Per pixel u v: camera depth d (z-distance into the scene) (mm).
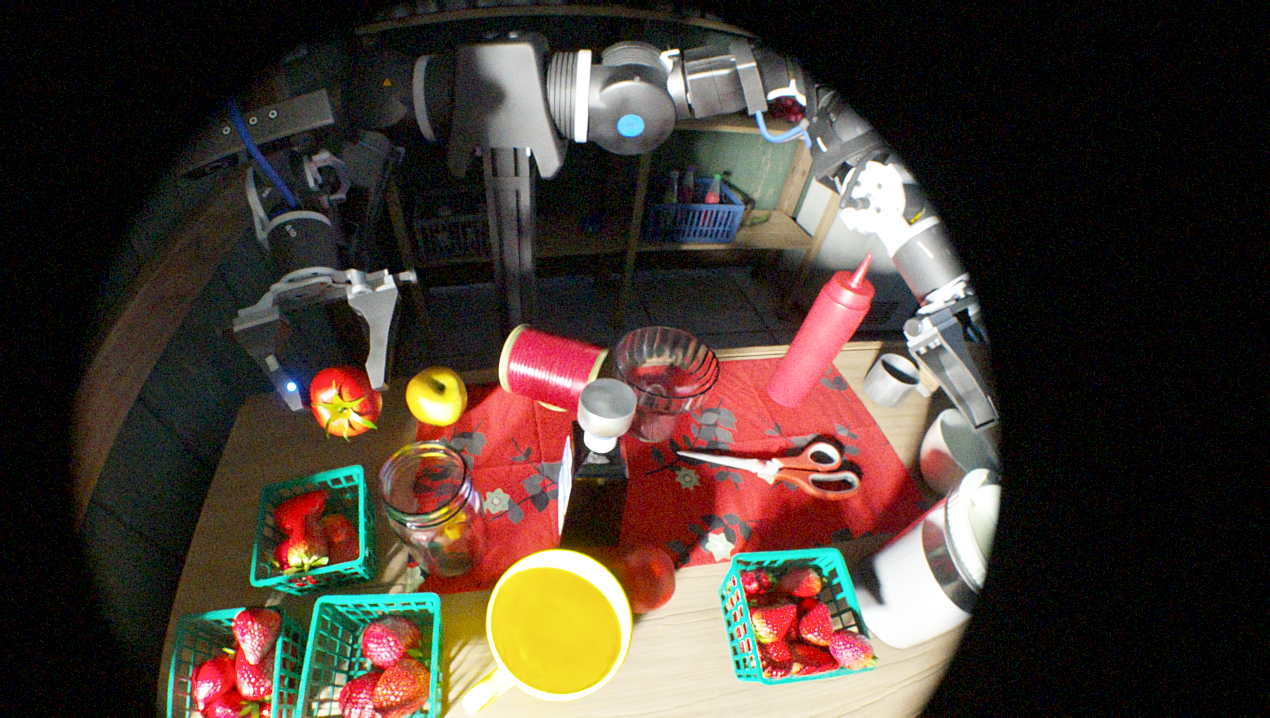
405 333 1722
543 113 426
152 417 450
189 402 521
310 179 310
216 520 432
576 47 1319
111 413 345
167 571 449
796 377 472
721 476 453
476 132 450
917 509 418
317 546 343
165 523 456
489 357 1896
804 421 496
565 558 328
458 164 483
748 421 498
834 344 420
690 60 374
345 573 357
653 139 451
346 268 471
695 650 349
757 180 1842
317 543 345
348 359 1141
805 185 1863
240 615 289
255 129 239
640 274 2289
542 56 395
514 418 508
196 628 319
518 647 345
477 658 351
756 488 442
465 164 482
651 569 330
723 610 365
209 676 277
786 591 334
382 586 389
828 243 1748
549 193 1839
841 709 311
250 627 285
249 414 525
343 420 338
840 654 281
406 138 492
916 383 484
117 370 354
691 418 502
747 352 574
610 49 409
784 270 2103
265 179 293
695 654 347
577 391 435
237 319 316
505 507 436
